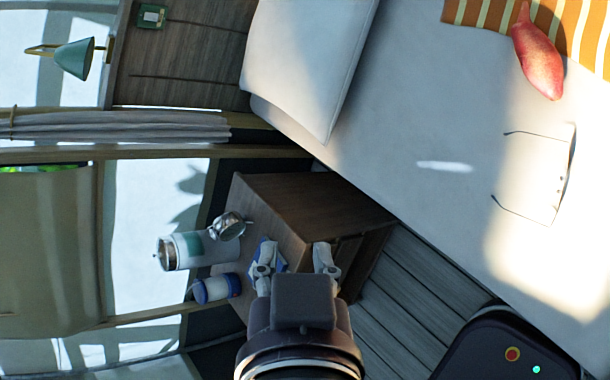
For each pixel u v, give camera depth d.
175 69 0.938
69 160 0.901
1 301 0.862
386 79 0.719
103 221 1.125
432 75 0.634
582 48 0.388
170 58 0.911
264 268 0.242
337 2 0.659
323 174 1.447
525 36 0.424
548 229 0.467
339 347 0.152
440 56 0.615
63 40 0.767
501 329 0.764
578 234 0.421
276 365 0.143
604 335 0.352
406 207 0.699
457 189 0.609
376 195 0.763
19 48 0.685
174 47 0.901
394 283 1.364
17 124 0.630
